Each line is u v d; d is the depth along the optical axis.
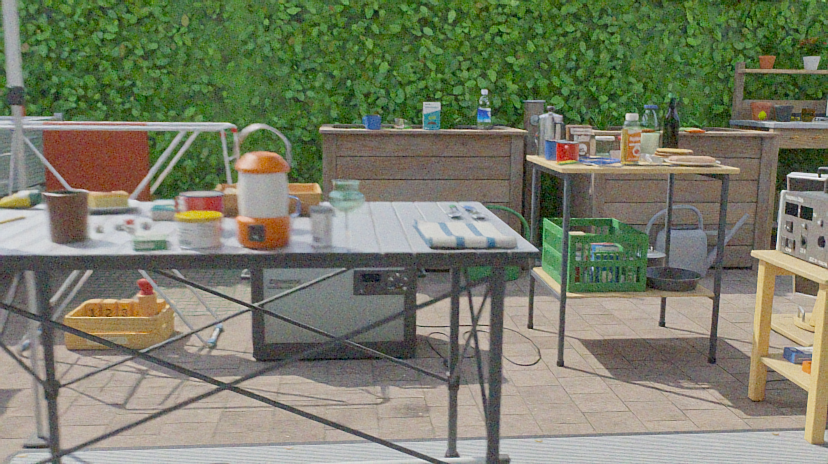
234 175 5.223
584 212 4.772
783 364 2.600
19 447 2.297
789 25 5.370
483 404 1.775
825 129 4.836
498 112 5.313
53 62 5.002
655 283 3.091
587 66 5.270
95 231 1.657
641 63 5.342
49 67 4.964
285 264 1.526
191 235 1.492
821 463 2.250
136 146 3.253
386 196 4.476
